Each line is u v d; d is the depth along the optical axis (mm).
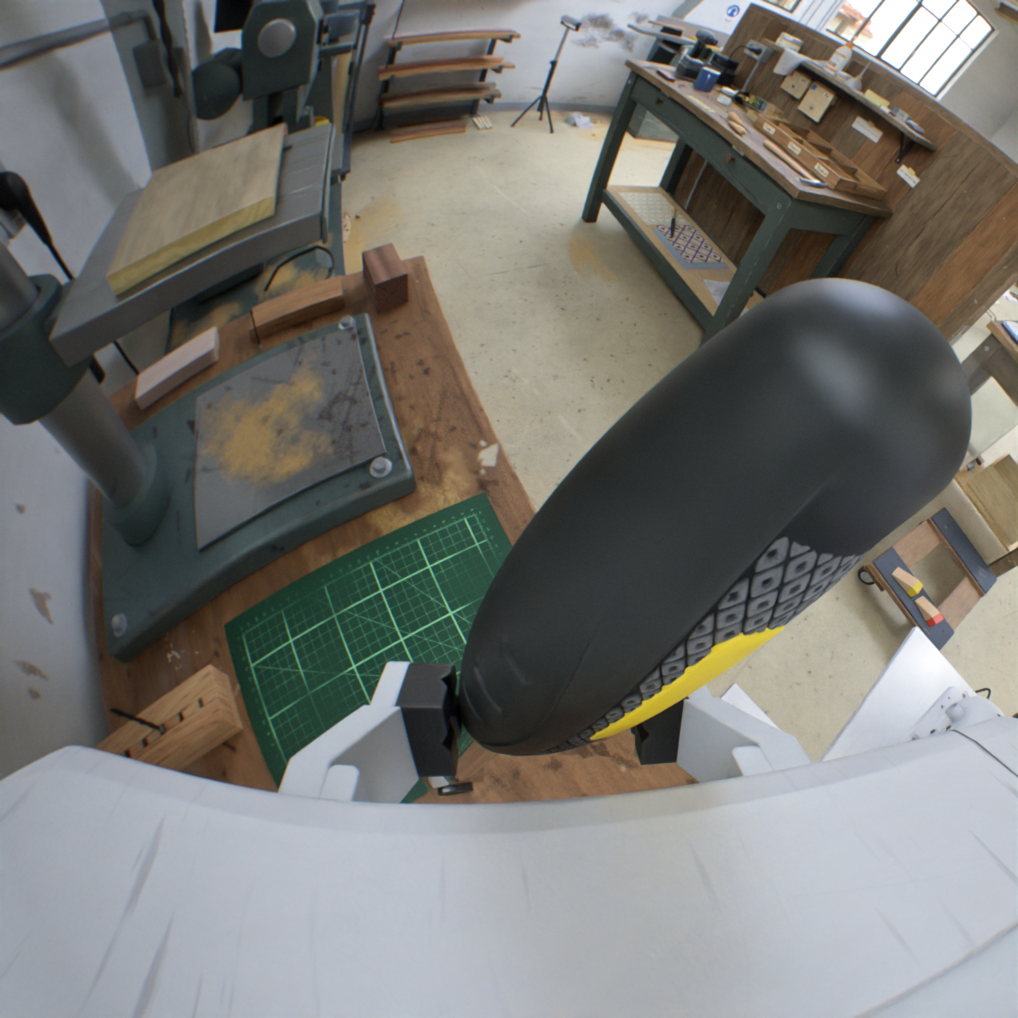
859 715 607
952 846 60
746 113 1394
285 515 249
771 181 1248
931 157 1357
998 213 1331
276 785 192
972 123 5032
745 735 86
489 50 1456
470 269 1432
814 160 1288
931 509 2230
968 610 1853
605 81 2325
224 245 79
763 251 1383
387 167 1343
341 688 260
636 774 374
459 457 399
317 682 248
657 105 1337
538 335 1491
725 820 56
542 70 1913
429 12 887
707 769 93
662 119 1359
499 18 1287
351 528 312
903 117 1276
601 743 370
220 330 233
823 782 68
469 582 360
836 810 63
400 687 67
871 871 54
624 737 383
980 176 1298
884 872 54
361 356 335
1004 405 3354
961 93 4339
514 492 420
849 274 1790
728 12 2215
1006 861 59
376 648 291
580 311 1644
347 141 1143
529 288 1554
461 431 410
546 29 1601
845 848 57
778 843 55
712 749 91
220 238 76
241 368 236
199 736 137
